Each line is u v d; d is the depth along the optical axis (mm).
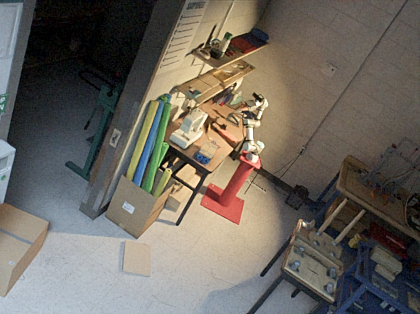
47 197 3408
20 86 4530
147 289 3108
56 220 3256
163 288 3181
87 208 3399
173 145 3510
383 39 4209
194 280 3385
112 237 3369
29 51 4816
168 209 3961
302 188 4976
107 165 3143
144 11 5122
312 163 4989
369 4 4145
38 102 4437
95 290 2907
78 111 4638
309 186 5113
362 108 4533
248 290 3563
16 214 2764
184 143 3502
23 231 2680
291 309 3606
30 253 2702
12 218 2729
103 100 3315
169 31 2547
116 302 2904
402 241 4653
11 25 1362
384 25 4160
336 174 4876
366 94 4464
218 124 4232
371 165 4721
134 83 2783
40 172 3604
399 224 4072
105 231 3388
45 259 2931
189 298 3214
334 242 3317
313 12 4373
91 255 3133
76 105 4719
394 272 3170
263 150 5178
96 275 3010
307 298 3811
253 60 4811
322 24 4383
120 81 5630
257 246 4104
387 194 4354
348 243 4508
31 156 3716
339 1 4240
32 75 4820
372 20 4186
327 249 3227
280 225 4582
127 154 3231
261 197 4880
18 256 2512
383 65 4296
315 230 3370
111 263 3155
